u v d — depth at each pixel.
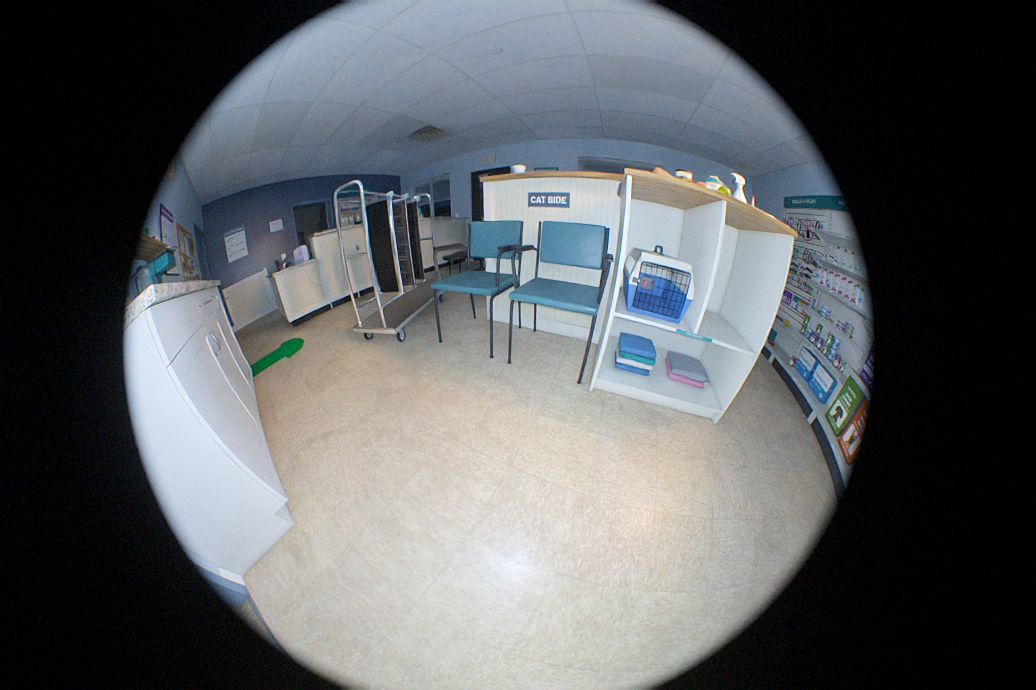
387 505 0.571
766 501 0.268
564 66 0.813
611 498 0.586
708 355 0.999
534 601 0.315
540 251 1.335
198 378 0.203
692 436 0.734
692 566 0.258
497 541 0.496
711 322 0.796
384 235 1.370
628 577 0.322
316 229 5.343
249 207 1.618
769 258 0.401
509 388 1.134
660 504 0.513
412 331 1.734
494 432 0.888
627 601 0.249
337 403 0.986
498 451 0.804
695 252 0.696
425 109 1.615
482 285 1.220
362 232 2.461
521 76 1.063
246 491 0.247
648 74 0.547
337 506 0.517
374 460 0.727
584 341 1.554
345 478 0.628
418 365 1.317
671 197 0.650
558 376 1.210
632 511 0.523
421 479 0.682
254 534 0.208
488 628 0.239
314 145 1.506
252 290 2.249
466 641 0.195
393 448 0.791
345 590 0.255
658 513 0.486
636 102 1.078
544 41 0.505
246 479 0.260
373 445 0.790
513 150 3.142
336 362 1.333
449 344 1.539
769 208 0.988
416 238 1.724
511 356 1.397
